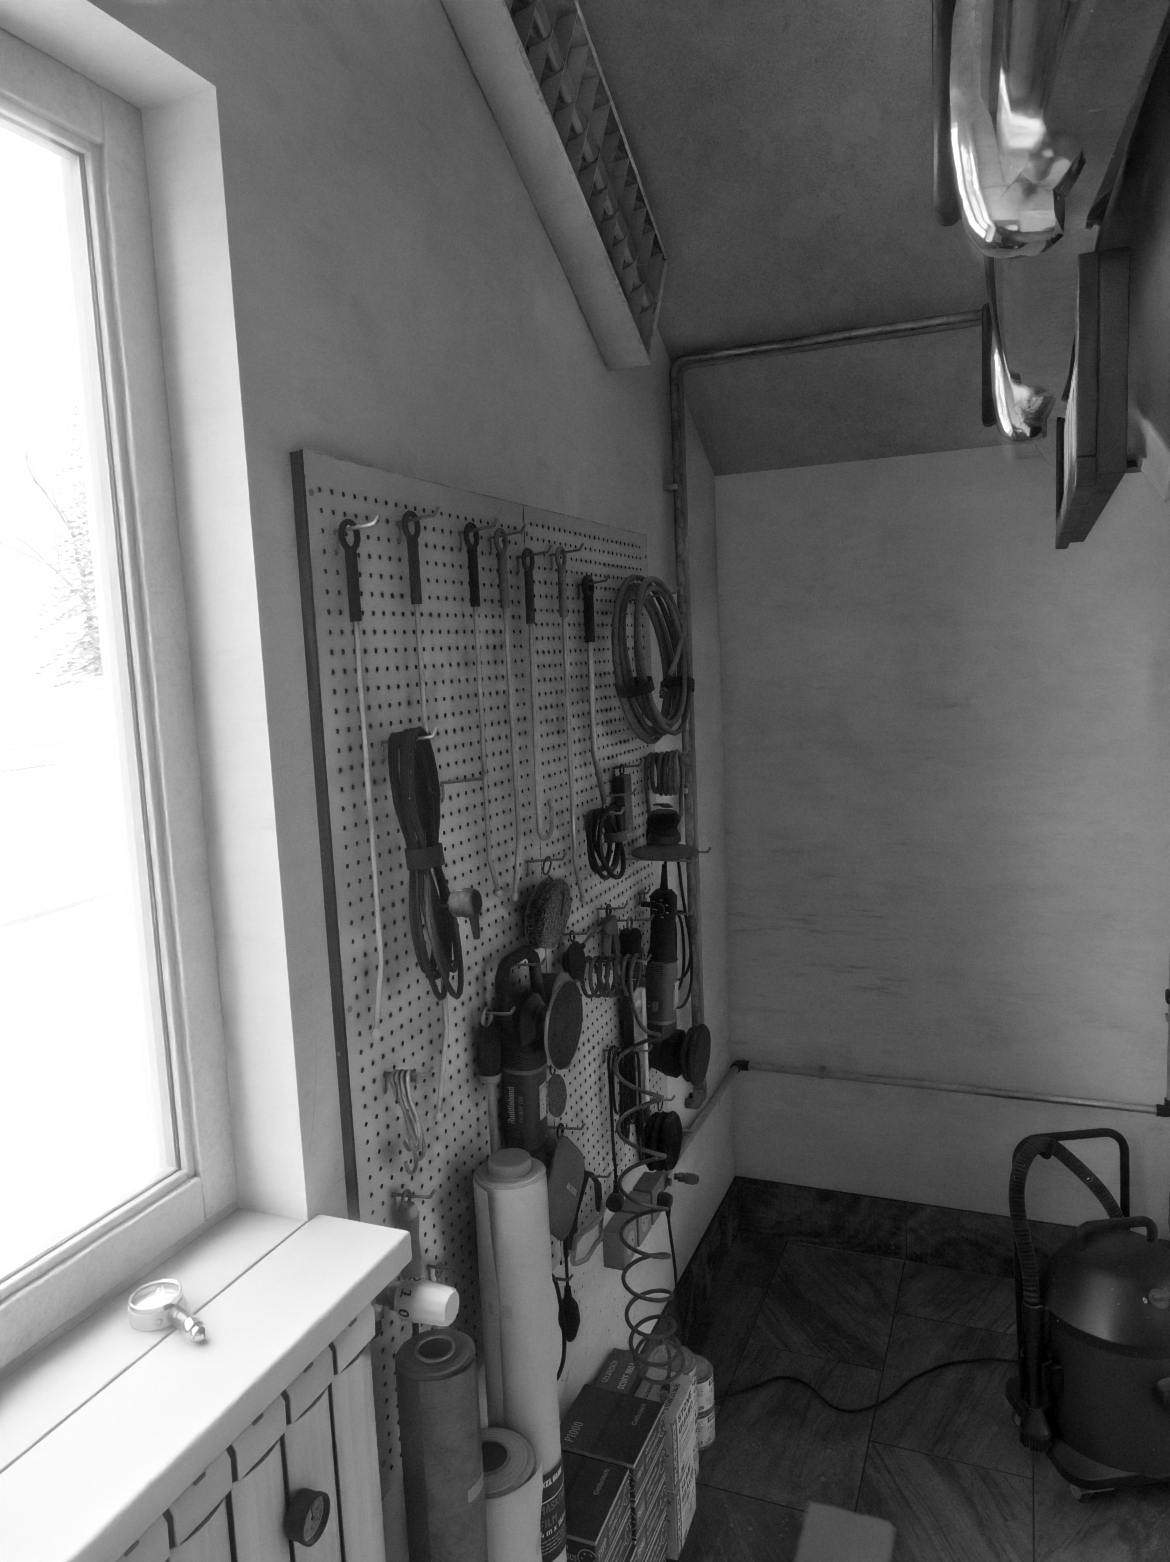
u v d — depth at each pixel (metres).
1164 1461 2.169
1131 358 1.020
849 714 3.005
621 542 2.309
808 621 3.015
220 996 1.351
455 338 1.682
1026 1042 2.938
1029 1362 2.253
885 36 1.891
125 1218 1.223
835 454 2.900
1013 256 0.596
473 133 1.733
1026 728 2.835
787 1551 2.154
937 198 0.589
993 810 2.893
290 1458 1.127
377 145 1.479
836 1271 3.100
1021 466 2.759
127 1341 1.118
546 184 1.894
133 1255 1.221
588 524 2.136
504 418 1.839
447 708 1.622
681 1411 2.161
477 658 1.661
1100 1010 2.855
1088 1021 2.870
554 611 1.985
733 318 2.526
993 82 0.537
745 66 1.978
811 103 2.023
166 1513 0.990
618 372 2.346
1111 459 0.637
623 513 2.379
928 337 2.487
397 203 1.526
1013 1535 2.167
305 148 1.332
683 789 2.470
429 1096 1.579
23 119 1.094
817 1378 2.654
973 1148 3.030
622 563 2.315
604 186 2.030
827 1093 3.172
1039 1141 2.359
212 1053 1.338
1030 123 0.509
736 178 2.191
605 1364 2.259
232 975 1.342
